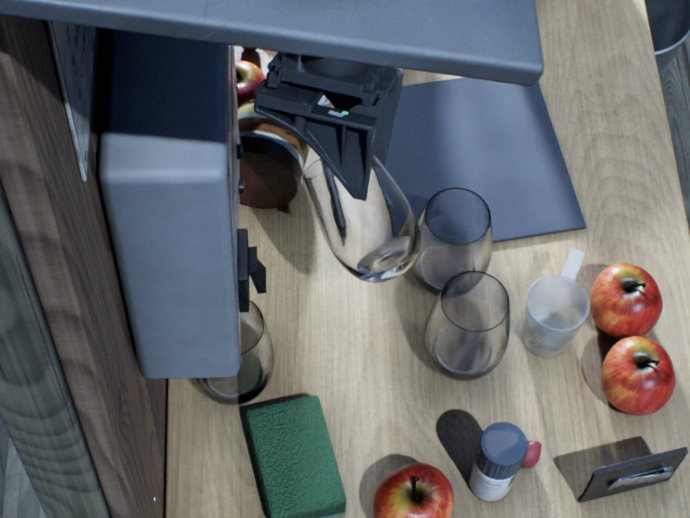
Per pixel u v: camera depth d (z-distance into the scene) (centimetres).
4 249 66.8
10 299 71.3
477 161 144.1
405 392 131.3
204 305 92.0
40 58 61.4
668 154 146.0
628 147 146.2
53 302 71.8
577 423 130.3
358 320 134.9
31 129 58.7
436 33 48.9
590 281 138.0
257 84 141.1
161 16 46.1
